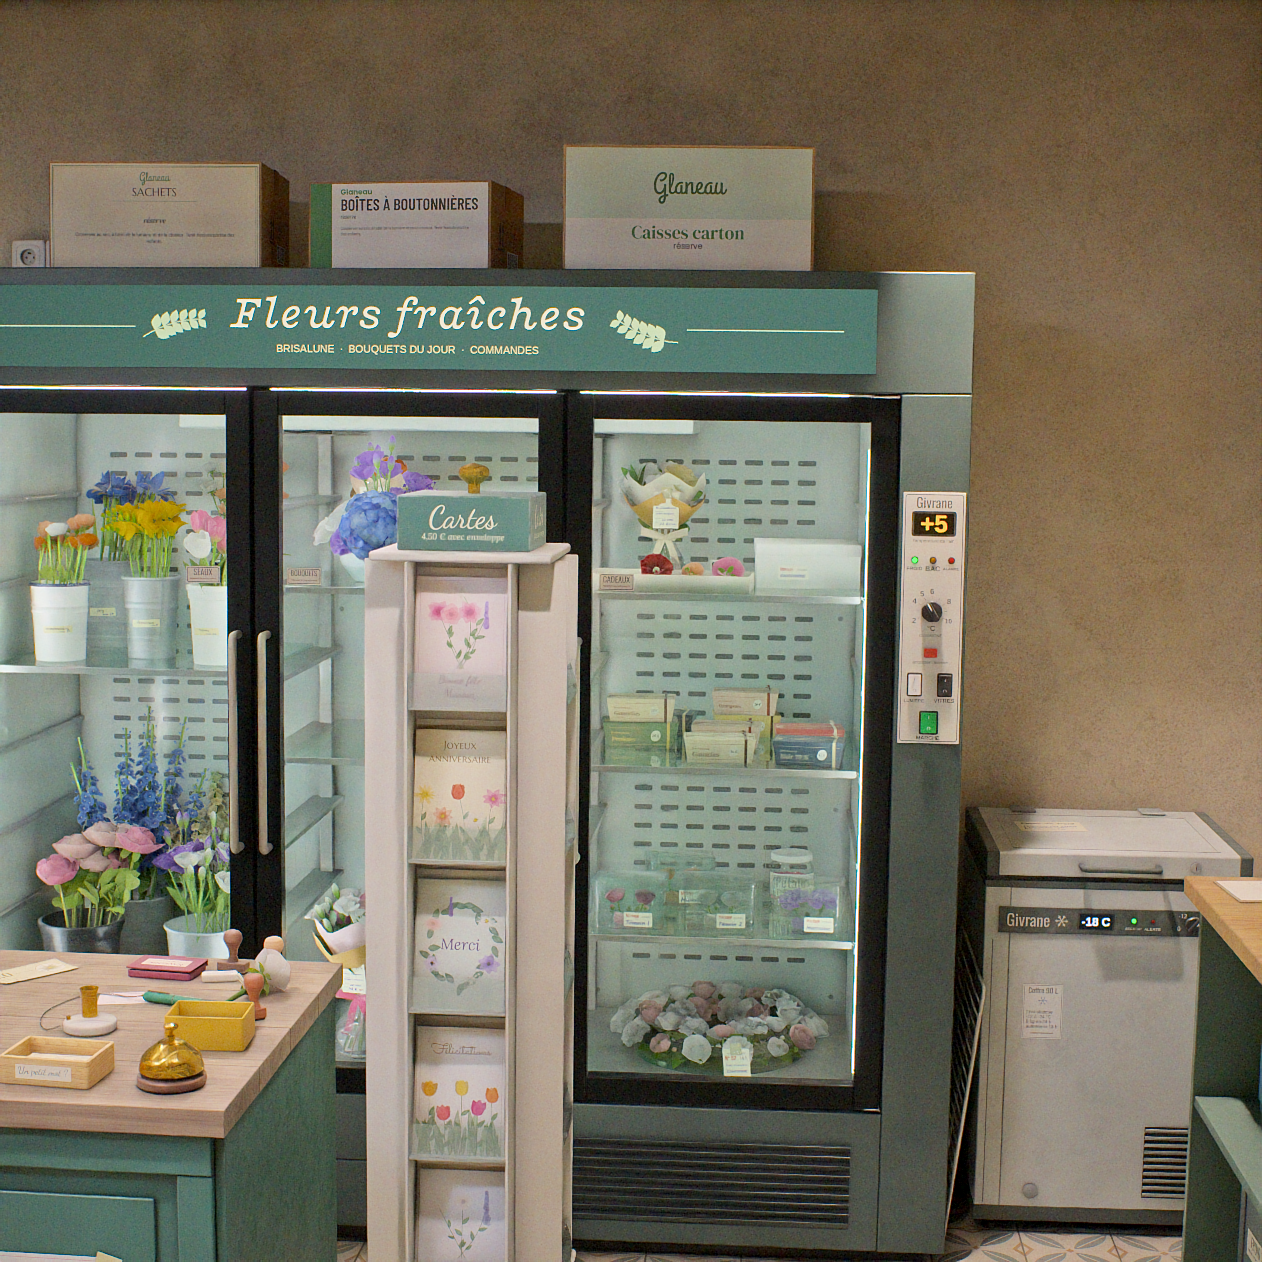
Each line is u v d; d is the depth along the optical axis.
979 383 4.677
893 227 4.653
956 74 4.606
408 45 4.691
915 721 3.971
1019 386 4.671
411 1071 2.567
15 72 4.766
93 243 4.211
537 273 3.936
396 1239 2.631
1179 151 4.587
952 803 3.986
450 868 2.574
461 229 4.166
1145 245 4.615
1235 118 4.570
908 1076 4.051
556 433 3.967
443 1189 2.602
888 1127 4.066
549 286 3.937
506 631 2.510
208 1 4.714
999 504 4.703
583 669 4.012
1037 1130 4.268
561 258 4.718
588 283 3.931
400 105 4.707
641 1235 4.133
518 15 4.665
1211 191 4.591
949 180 4.633
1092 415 4.665
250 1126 2.511
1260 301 4.609
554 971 2.577
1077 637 4.722
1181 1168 4.248
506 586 2.514
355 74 4.707
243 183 4.196
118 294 4.000
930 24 4.598
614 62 4.660
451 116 4.701
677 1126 4.102
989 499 4.703
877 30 4.609
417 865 2.576
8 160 4.790
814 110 4.638
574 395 3.956
